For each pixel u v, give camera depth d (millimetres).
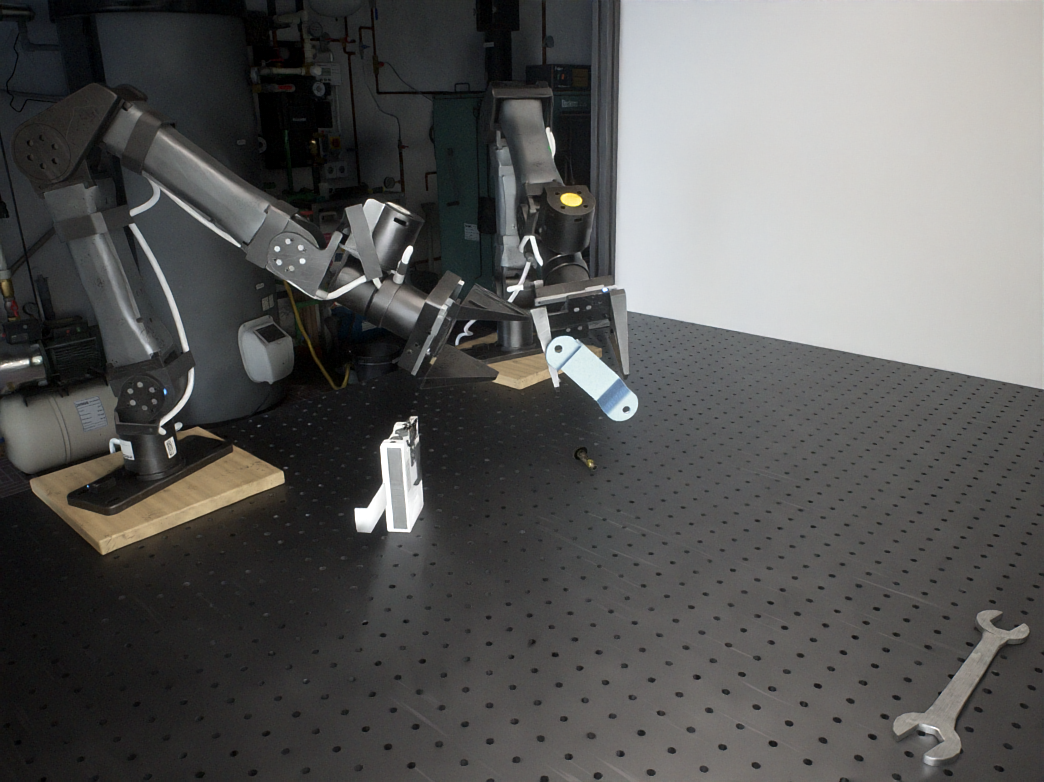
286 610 697
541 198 982
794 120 1326
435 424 1098
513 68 4888
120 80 2708
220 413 3176
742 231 1446
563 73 3823
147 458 883
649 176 1547
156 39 2689
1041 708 562
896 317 1300
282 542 811
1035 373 1182
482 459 987
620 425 1082
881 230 1279
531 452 1004
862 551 768
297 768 528
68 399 2683
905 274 1272
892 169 1242
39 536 825
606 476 936
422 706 582
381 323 858
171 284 2964
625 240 1627
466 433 1066
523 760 532
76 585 737
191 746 547
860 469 938
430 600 708
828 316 1379
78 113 743
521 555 776
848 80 1250
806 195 1348
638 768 523
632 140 1551
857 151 1271
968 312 1223
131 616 691
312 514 861
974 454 970
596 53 1506
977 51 1120
